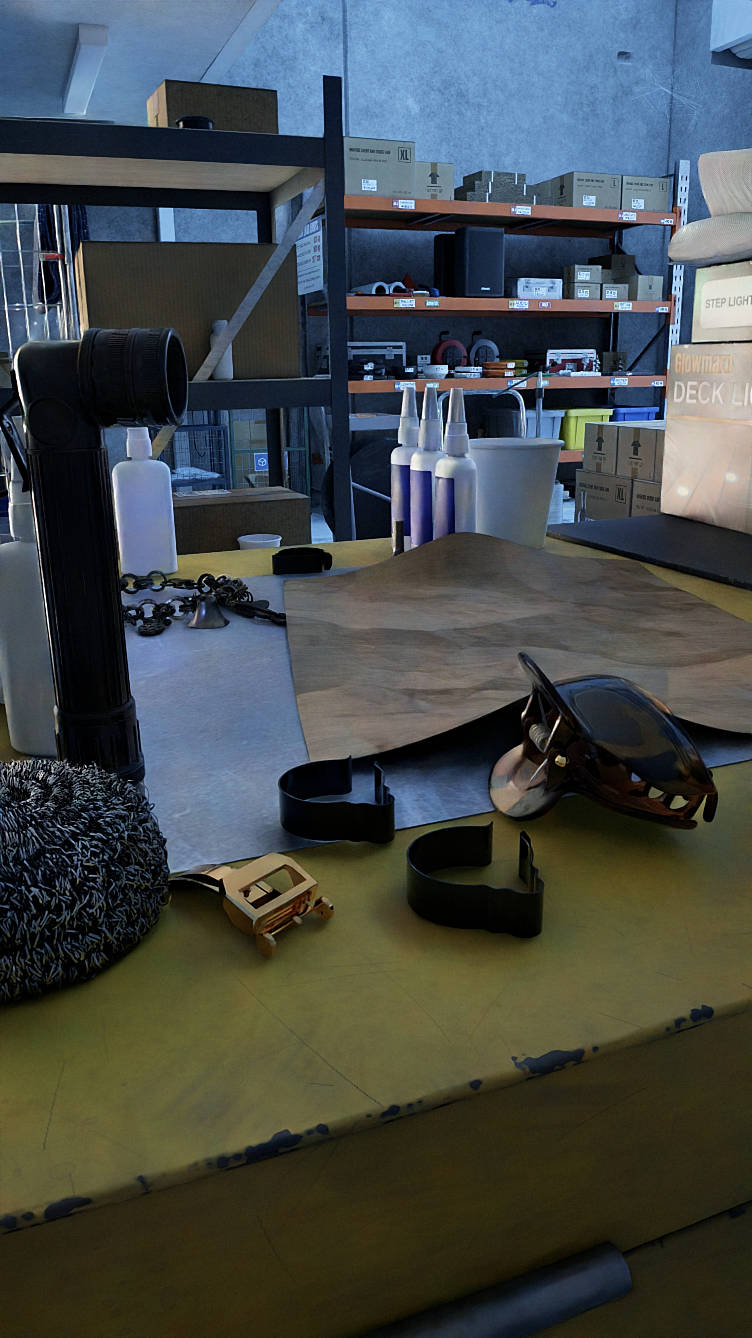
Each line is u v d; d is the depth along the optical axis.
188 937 0.241
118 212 6.315
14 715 0.352
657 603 0.563
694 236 0.757
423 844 0.266
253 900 0.247
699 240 0.750
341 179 1.703
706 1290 0.244
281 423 2.274
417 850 0.264
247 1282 0.186
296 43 6.411
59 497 0.276
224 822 0.302
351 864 0.276
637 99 7.403
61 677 0.295
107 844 0.231
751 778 0.328
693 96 7.275
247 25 4.002
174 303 1.755
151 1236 0.174
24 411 0.272
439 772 0.336
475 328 7.454
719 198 0.749
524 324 7.593
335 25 6.466
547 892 0.259
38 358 0.266
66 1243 0.168
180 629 0.527
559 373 7.067
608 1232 0.222
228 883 0.239
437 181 6.232
